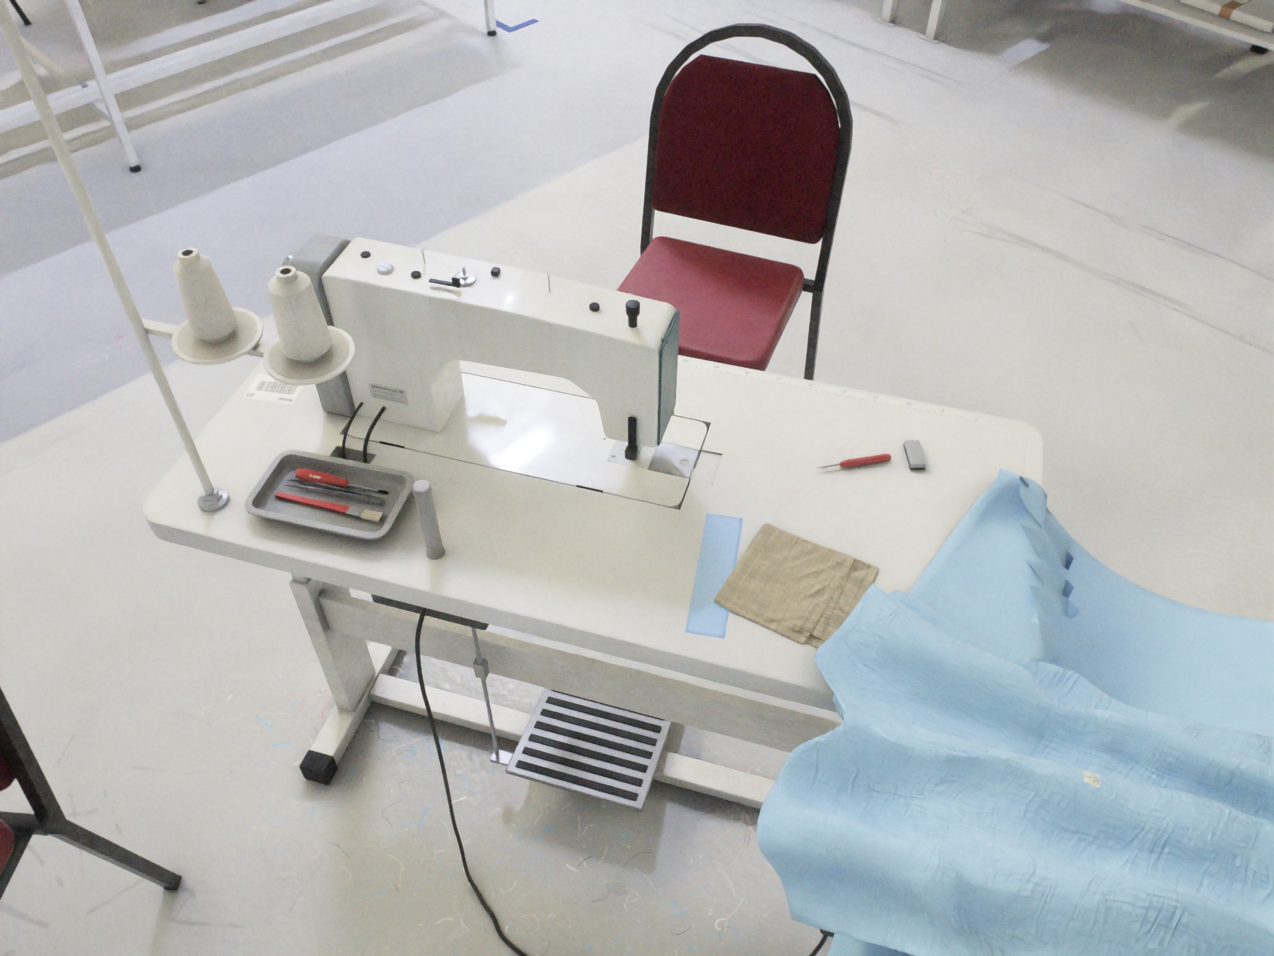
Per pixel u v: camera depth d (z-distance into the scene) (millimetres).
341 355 1190
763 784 1931
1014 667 1184
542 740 1951
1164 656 1364
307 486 1467
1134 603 1429
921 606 1303
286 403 1593
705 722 1700
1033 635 1288
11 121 3315
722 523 1420
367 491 1460
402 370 1473
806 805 1162
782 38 2079
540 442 1532
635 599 1335
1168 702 1309
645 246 2446
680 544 1398
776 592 1336
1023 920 969
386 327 1422
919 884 1018
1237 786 1051
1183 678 1334
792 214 2250
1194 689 1317
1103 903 933
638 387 1361
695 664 1281
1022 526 1381
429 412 1520
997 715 1173
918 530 1412
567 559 1381
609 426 1429
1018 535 1396
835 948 1164
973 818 1072
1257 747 1139
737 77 2135
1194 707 1295
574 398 1598
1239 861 977
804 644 1287
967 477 1480
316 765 1956
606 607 1327
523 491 1465
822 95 2094
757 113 2160
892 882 1045
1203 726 1176
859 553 1385
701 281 2262
